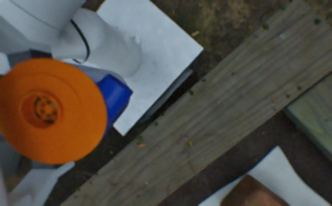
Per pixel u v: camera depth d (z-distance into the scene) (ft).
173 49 1.686
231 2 2.720
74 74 0.263
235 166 1.117
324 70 0.789
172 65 1.696
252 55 0.846
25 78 0.256
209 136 0.909
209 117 0.903
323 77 0.808
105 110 0.279
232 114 0.880
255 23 2.674
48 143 0.279
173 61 1.692
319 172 1.019
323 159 1.005
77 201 1.096
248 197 0.915
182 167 0.947
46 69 0.259
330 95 0.792
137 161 0.999
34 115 0.280
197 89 0.908
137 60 1.687
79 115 0.273
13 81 0.259
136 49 1.649
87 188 1.076
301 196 1.037
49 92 0.262
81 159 3.430
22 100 0.252
